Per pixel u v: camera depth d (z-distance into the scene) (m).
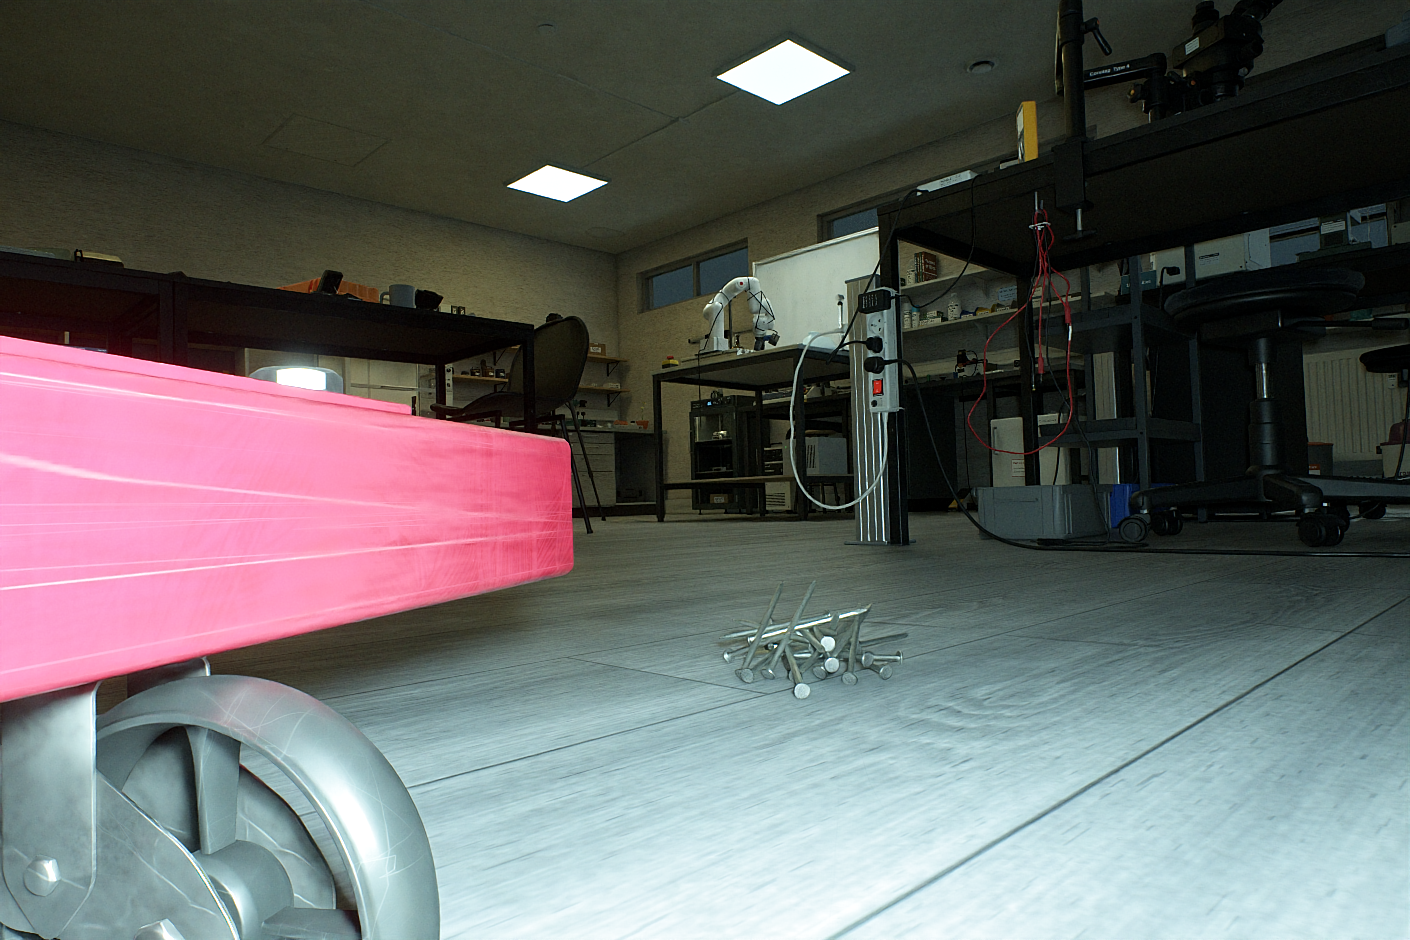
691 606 0.902
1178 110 1.815
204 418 0.143
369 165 6.402
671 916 0.228
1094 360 2.953
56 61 4.822
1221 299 1.662
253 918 0.140
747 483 5.574
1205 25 1.842
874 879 0.246
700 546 2.108
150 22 4.470
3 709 0.144
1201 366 2.819
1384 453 4.098
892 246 1.917
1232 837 0.268
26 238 5.540
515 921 0.228
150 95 5.242
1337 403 4.453
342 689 0.533
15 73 4.937
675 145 6.209
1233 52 1.803
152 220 6.027
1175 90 1.795
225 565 0.146
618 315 8.819
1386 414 4.314
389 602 0.190
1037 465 2.348
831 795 0.317
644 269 8.532
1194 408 2.580
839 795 0.316
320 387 0.193
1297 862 0.249
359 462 0.182
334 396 0.181
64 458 0.120
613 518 6.703
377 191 6.926
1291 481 1.555
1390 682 0.467
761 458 5.682
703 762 0.361
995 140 5.912
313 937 0.138
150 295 2.393
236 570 0.149
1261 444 1.713
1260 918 0.217
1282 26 4.726
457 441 0.221
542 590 1.123
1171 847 0.262
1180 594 0.879
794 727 0.412
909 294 6.296
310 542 0.167
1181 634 0.640
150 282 2.263
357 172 6.527
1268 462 1.705
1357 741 0.363
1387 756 0.342
